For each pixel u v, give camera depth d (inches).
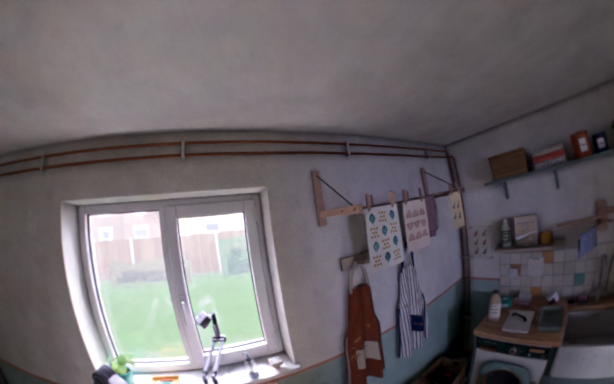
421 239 39.96
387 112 41.75
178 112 29.42
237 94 28.76
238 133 41.00
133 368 25.96
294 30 18.81
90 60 12.85
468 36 18.88
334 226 46.45
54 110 15.61
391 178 56.98
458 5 14.42
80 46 10.45
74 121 20.40
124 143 30.53
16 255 13.42
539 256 40.55
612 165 17.98
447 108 41.03
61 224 21.93
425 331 51.59
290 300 39.09
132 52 15.10
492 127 55.50
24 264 14.50
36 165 19.56
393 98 35.90
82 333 19.11
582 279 24.75
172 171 34.20
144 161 32.02
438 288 59.13
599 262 20.15
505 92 32.28
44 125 16.61
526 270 44.14
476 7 13.99
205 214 40.91
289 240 41.52
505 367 28.59
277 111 36.12
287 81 27.88
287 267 40.25
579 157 26.41
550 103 34.39
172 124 32.47
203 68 21.60
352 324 42.07
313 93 31.99
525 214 46.54
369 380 42.40
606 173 20.20
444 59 24.25
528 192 45.61
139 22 12.13
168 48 16.76
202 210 40.76
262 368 35.17
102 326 25.57
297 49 21.81
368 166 54.00
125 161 30.28
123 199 31.30
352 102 36.33
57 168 22.62
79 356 16.57
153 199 36.28
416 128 52.86
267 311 42.16
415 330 49.44
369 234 34.31
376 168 55.13
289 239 41.56
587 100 22.98
